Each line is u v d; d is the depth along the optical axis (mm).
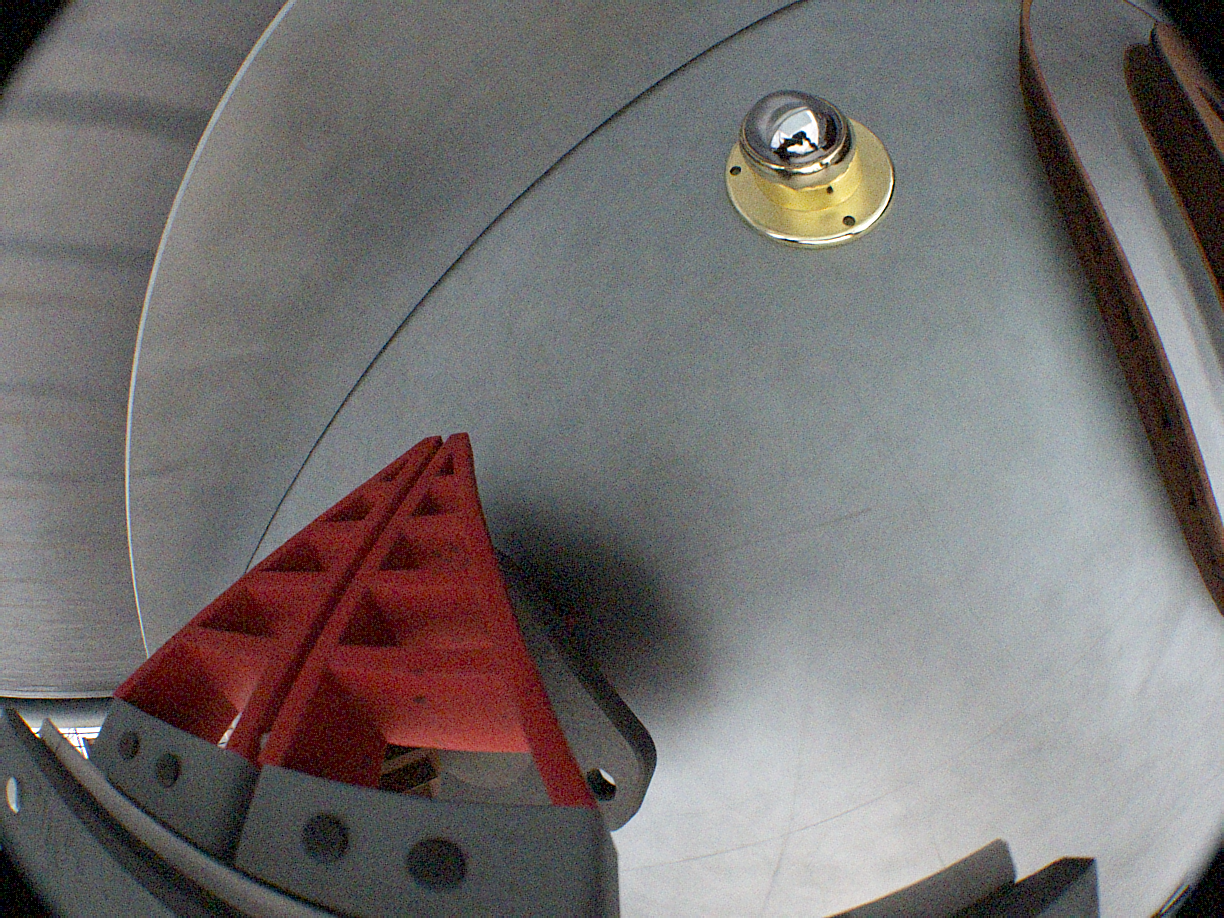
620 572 133
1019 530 79
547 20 93
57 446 137
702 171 123
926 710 87
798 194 96
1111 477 64
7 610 148
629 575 132
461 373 171
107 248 94
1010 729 73
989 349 84
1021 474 79
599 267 140
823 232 102
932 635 89
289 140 91
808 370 108
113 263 102
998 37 62
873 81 92
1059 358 73
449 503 80
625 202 136
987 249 82
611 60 115
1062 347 72
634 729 95
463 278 174
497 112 120
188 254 99
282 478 246
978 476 85
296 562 64
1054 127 51
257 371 166
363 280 159
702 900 111
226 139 76
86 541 215
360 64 82
